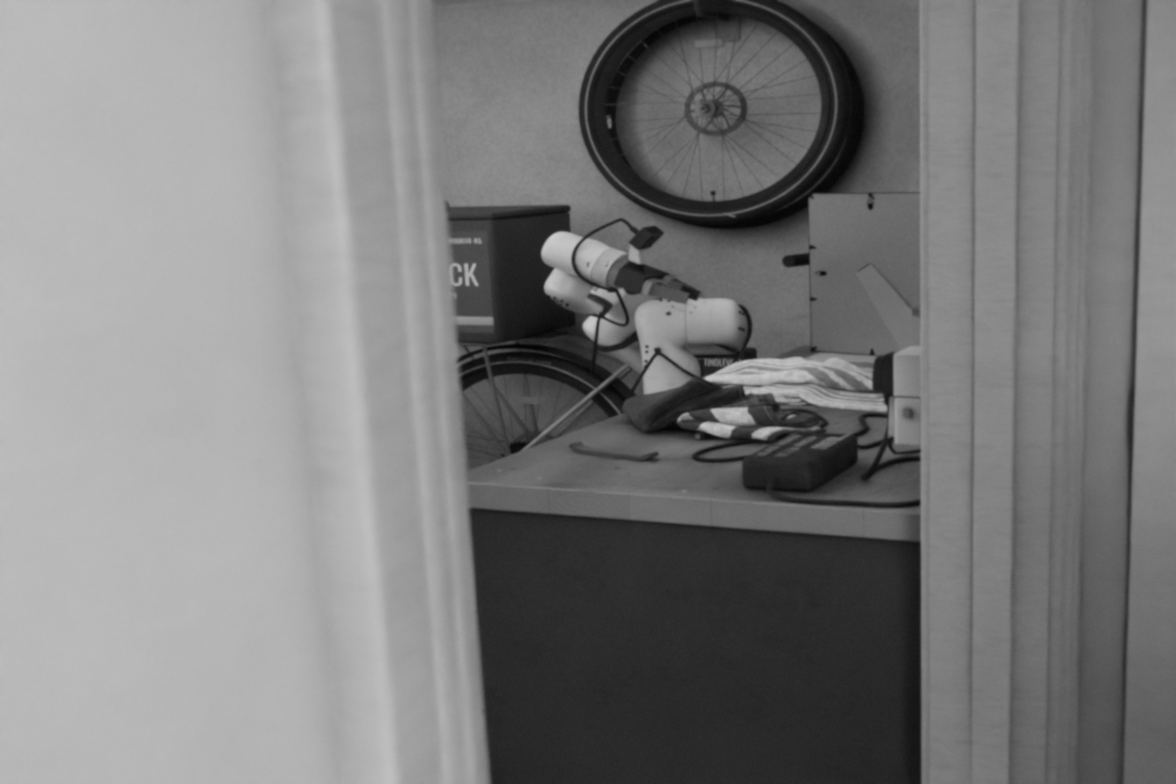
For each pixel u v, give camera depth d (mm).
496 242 3692
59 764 318
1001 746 1364
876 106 3780
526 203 4245
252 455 367
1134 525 1393
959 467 1333
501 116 4215
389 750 400
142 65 327
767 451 1620
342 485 385
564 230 3989
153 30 329
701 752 1650
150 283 333
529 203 4242
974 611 1346
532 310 3863
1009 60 1226
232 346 358
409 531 400
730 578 1586
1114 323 1378
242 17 355
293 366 379
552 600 1684
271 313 370
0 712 303
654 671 1651
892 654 1530
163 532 341
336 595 394
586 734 1707
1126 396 1389
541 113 4163
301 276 375
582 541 1651
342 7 361
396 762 401
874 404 2077
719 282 4061
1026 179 1253
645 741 1676
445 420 424
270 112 365
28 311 303
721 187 3997
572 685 1699
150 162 331
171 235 338
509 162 4238
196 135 343
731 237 4017
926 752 1416
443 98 4278
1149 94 1303
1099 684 1461
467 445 4512
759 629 1586
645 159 4067
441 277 418
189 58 340
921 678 1402
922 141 1288
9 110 296
